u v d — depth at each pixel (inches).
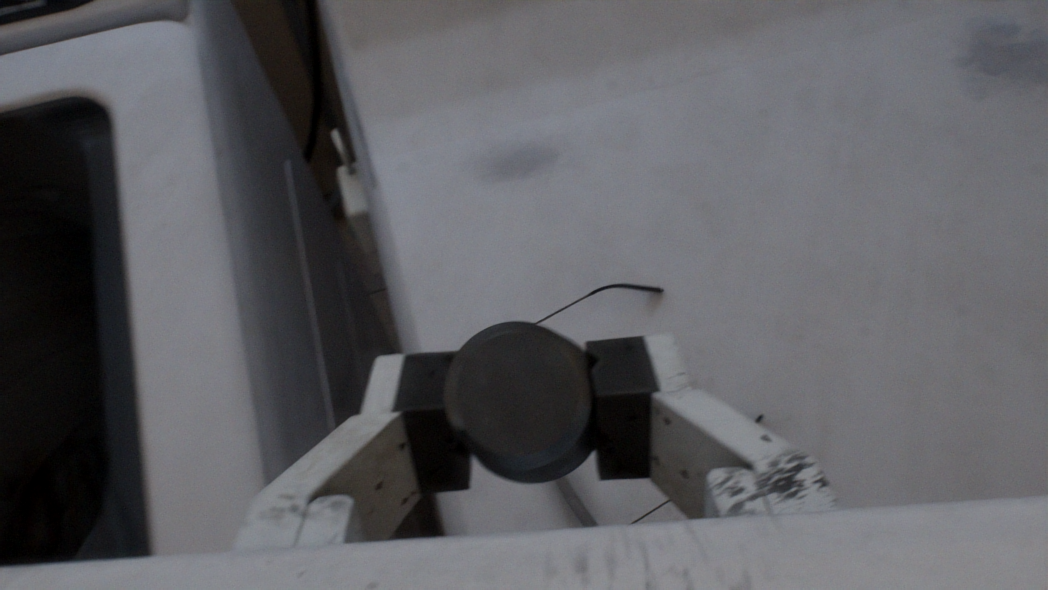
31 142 23.43
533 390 3.61
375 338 46.36
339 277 38.15
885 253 19.52
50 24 21.95
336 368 29.07
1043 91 22.06
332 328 31.36
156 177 19.57
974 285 18.90
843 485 16.54
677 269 19.63
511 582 2.61
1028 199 20.14
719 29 23.70
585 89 23.02
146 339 17.71
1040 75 22.39
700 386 17.92
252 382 18.35
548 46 23.19
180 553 15.71
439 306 19.45
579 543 2.76
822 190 20.67
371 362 41.50
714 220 20.36
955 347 18.06
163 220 19.03
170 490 16.25
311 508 3.42
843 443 17.02
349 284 40.82
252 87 28.53
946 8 24.05
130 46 21.42
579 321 19.00
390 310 63.26
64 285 35.61
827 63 23.13
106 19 22.28
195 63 21.57
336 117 58.58
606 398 4.05
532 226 20.59
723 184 20.97
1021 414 17.13
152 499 16.24
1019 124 21.48
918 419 17.20
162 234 18.86
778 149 21.50
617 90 22.99
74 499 43.82
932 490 16.37
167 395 17.13
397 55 22.77
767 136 21.77
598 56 23.31
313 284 29.24
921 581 2.46
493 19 23.08
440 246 20.42
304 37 49.74
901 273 19.19
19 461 41.62
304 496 3.50
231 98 23.95
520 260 20.04
